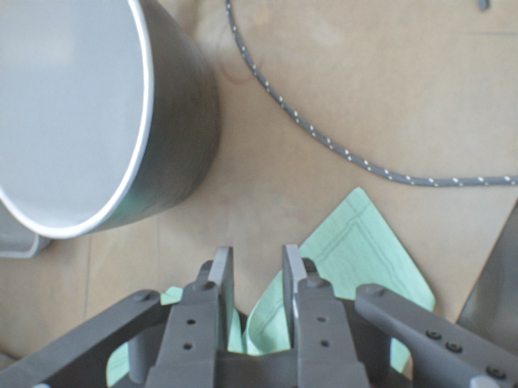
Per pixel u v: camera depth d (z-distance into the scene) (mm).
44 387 70
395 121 174
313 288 107
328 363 61
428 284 173
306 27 186
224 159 203
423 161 171
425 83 169
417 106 171
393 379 101
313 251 187
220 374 74
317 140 186
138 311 98
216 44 202
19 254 228
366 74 177
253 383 71
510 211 161
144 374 103
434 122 169
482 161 163
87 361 82
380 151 177
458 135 166
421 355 83
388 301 98
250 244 200
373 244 178
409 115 172
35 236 224
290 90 190
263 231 198
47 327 250
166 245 217
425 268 173
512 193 160
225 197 204
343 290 183
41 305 251
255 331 188
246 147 199
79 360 80
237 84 199
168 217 216
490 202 163
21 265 255
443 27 166
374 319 96
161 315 107
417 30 170
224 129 202
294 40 188
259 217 198
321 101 185
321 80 184
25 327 256
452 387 76
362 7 177
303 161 189
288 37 189
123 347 226
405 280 171
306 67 187
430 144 170
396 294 102
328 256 185
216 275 123
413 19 170
